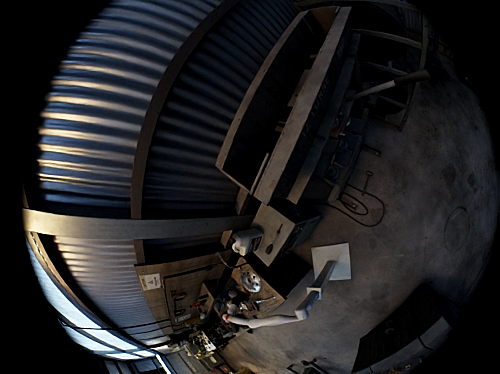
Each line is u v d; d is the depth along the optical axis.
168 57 0.342
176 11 0.168
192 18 0.250
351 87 0.544
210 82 0.565
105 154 0.344
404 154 1.058
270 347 1.873
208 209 0.974
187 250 1.005
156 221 0.605
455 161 0.471
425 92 0.641
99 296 0.349
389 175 1.202
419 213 0.894
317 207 1.789
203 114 0.634
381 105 1.019
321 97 0.303
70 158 0.177
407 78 0.130
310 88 0.235
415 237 0.888
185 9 0.187
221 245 1.219
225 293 1.404
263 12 0.401
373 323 0.906
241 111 0.367
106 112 0.270
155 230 0.617
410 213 0.983
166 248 0.832
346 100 0.423
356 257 1.366
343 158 0.852
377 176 1.306
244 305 1.306
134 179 0.444
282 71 0.353
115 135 0.351
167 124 0.537
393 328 0.452
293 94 0.435
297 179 0.404
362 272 1.271
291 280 1.367
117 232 0.432
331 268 1.364
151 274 0.662
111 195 0.427
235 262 1.696
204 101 0.601
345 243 1.481
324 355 1.133
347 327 1.139
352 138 0.808
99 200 0.379
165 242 0.805
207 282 1.222
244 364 2.296
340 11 0.138
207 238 1.105
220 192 0.984
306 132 0.330
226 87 0.642
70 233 0.178
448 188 0.585
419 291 0.516
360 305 1.150
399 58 0.465
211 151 0.799
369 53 0.492
